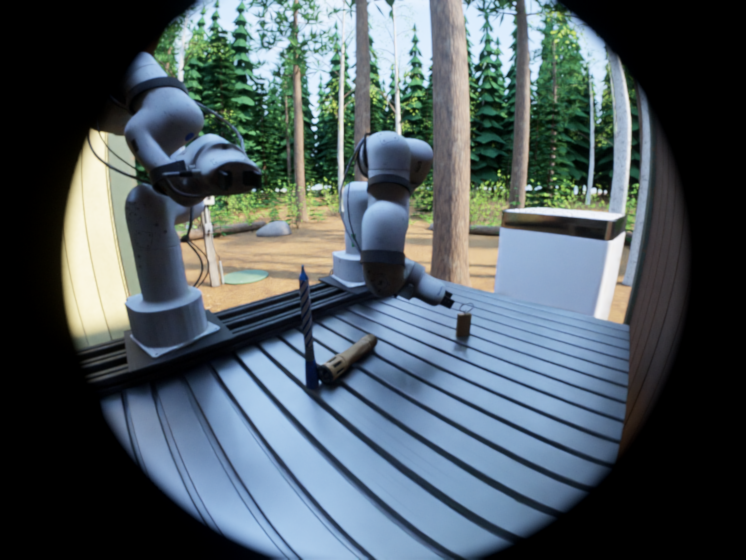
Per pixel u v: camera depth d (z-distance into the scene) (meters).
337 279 0.807
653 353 0.453
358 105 6.171
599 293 1.510
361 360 0.485
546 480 0.253
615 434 0.293
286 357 0.492
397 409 0.372
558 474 0.257
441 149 2.817
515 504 0.232
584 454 0.277
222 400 0.378
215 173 0.324
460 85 2.616
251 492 0.247
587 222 1.497
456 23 2.485
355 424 0.346
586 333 0.554
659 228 0.650
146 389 0.383
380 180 0.469
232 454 0.291
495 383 0.418
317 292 0.731
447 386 0.416
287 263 4.417
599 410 0.341
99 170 1.133
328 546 0.200
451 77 2.597
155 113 0.351
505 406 0.369
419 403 0.386
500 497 0.242
